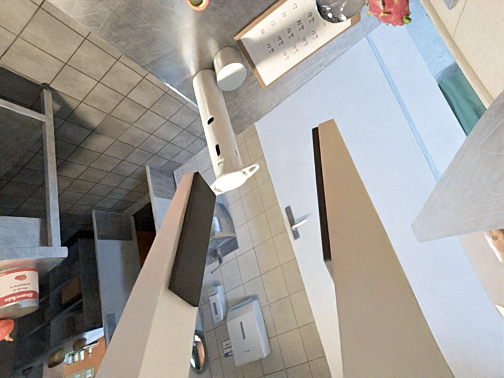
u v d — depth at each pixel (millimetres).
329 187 58
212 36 623
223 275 2470
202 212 84
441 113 1605
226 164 613
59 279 3514
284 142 2061
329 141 66
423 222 370
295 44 727
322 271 1802
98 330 3156
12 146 1599
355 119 1813
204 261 81
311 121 1970
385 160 1690
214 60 676
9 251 1169
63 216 2910
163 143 2492
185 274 72
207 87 673
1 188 2238
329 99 1921
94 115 1949
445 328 1443
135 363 58
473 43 706
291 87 879
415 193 1586
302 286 2100
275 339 2155
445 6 757
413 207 1583
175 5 536
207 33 612
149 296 66
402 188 1624
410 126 1679
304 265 1868
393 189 1648
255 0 588
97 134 2112
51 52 1492
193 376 2220
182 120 2324
